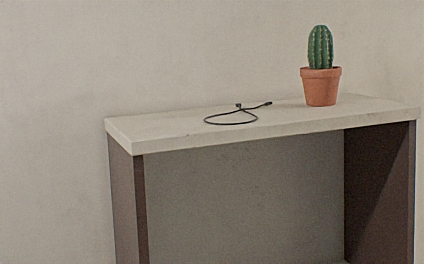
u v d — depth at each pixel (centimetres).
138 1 121.0
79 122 120.2
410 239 123.4
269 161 136.2
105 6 118.7
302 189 140.5
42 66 116.0
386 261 130.9
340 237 146.5
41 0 114.2
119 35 120.6
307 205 141.6
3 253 118.5
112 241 126.4
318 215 143.2
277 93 135.5
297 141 138.1
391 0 143.1
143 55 123.0
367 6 140.9
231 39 129.5
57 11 115.6
